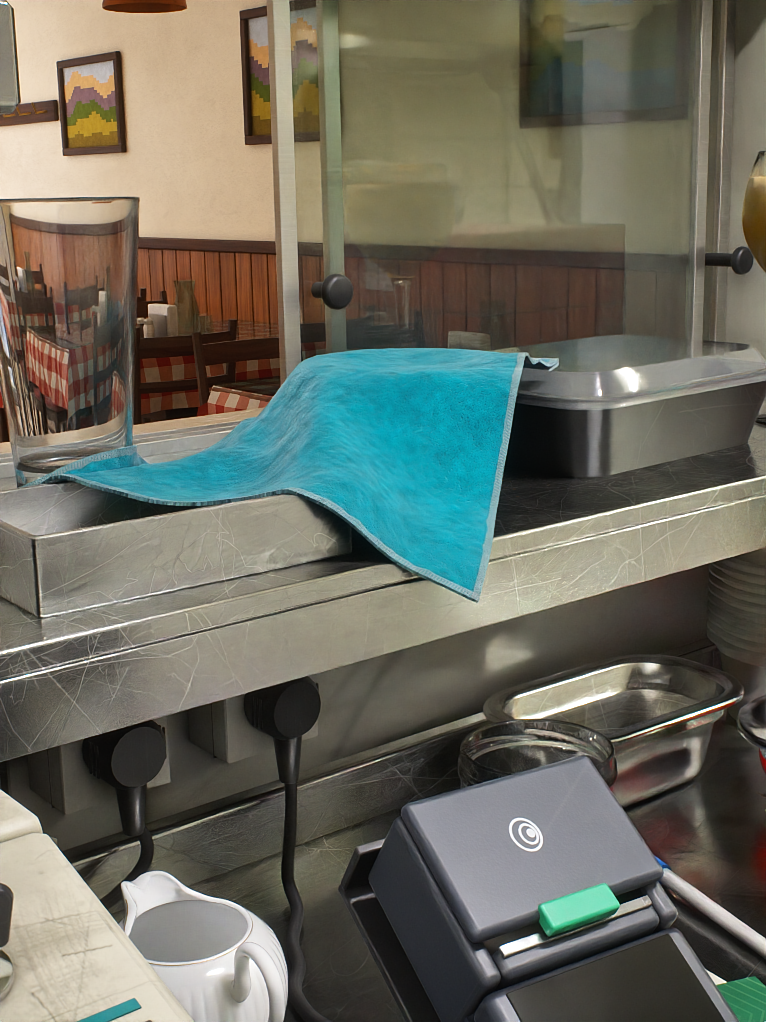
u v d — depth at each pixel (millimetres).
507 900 445
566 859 463
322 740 890
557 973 444
